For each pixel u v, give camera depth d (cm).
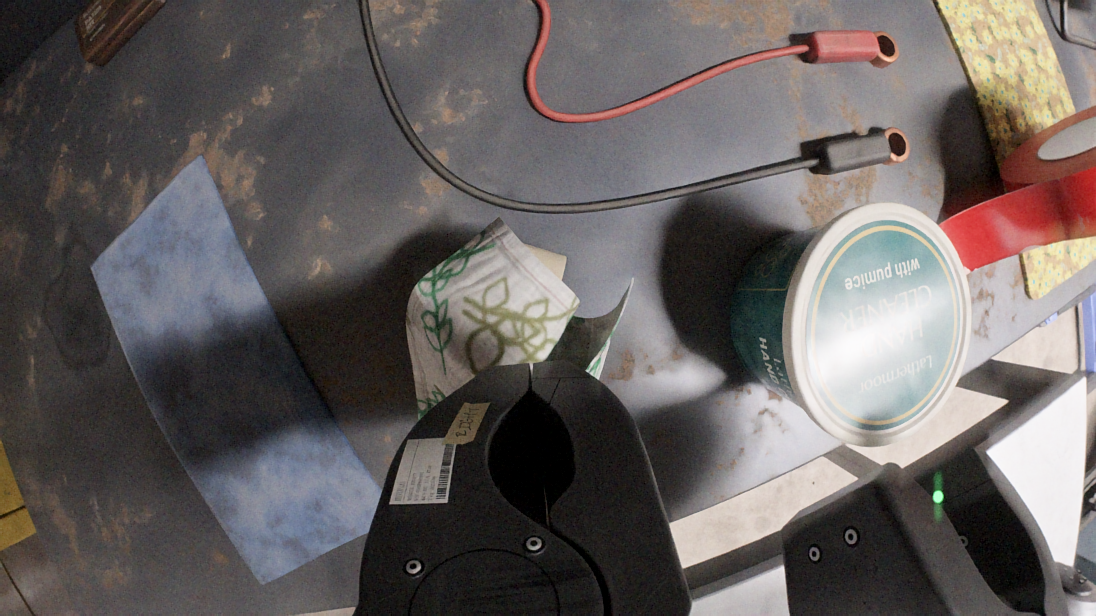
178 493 29.7
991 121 28.4
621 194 29.0
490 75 28.6
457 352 20.3
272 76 28.5
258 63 28.4
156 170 28.7
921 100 28.7
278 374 29.0
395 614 7.0
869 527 13.0
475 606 7.2
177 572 30.0
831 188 29.0
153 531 29.8
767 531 122.2
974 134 28.8
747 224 29.1
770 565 32.0
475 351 20.0
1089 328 113.4
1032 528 11.9
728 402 29.5
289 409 29.1
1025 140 28.4
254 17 28.3
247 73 28.5
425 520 9.0
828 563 14.3
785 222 29.1
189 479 29.6
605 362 29.4
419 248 29.0
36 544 122.3
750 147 28.9
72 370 29.2
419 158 28.8
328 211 28.9
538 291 19.7
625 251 29.1
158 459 29.5
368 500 29.1
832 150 26.8
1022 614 9.2
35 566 122.8
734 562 34.5
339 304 29.1
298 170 28.8
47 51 28.0
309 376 29.2
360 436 29.5
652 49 28.6
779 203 29.0
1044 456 31.3
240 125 28.6
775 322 22.1
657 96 28.1
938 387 20.0
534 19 28.5
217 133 28.6
